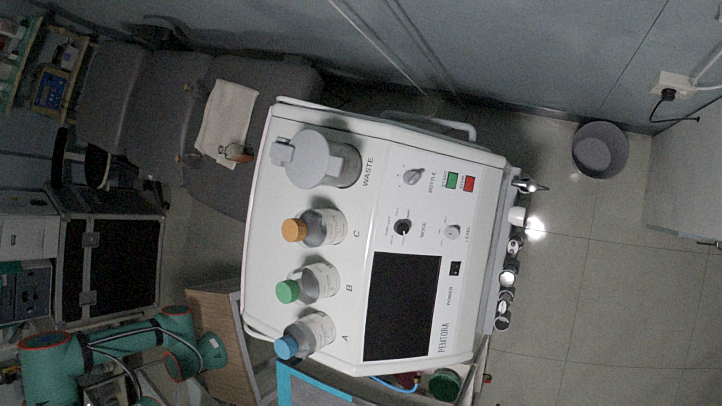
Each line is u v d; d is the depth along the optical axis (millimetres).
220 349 698
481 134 1491
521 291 1371
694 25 580
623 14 602
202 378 1171
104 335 320
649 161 1462
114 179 1206
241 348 744
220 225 1376
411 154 527
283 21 825
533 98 1274
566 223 1427
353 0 682
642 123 1340
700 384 1285
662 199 1205
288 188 482
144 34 722
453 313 572
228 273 1328
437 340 544
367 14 750
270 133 499
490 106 1484
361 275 461
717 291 1372
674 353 1318
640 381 1294
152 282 1204
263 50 1134
